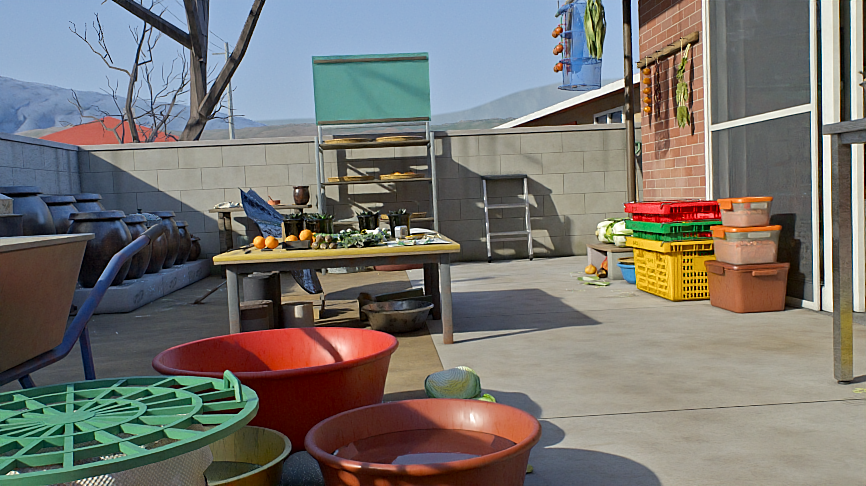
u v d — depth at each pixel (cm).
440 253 337.1
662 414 221.0
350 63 722.5
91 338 403.4
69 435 94.8
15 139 599.8
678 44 521.4
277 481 152.6
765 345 307.4
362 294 442.9
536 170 753.1
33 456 87.3
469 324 389.0
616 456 188.2
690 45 509.9
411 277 630.4
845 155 239.4
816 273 377.3
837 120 362.6
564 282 547.6
